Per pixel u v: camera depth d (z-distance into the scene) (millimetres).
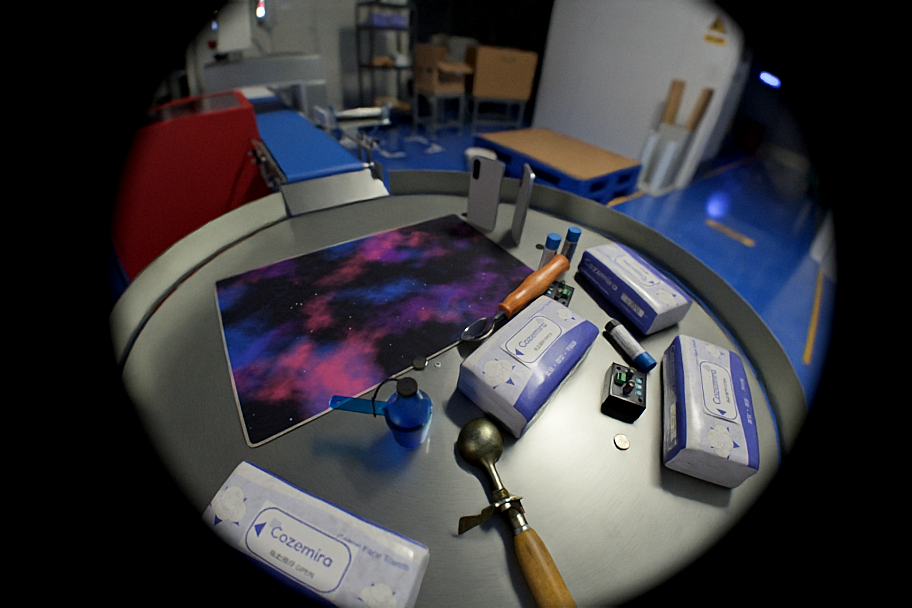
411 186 855
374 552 219
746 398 359
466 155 2588
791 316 1698
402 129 3919
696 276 621
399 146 3358
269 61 1105
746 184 3861
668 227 2451
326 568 202
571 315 455
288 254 601
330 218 722
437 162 3065
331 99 3662
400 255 630
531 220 808
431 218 766
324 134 1036
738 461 297
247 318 463
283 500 238
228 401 358
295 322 469
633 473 341
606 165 2531
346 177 813
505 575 257
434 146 3460
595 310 560
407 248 652
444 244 677
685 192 3190
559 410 401
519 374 366
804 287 1984
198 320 449
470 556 269
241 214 611
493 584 250
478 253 662
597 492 323
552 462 348
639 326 519
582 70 3673
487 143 2771
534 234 753
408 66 3211
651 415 403
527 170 635
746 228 2661
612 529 293
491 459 328
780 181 4445
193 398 352
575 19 3484
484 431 339
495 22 10735
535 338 410
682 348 426
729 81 2623
